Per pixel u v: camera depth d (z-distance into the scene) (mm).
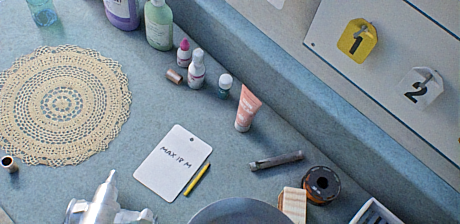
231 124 997
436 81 610
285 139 993
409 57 638
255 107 890
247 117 927
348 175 968
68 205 881
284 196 868
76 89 999
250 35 941
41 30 1064
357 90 788
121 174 920
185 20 1059
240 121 952
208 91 1031
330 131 908
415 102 657
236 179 938
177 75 1017
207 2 971
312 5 740
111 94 1002
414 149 777
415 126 713
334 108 877
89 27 1082
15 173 900
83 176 910
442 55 596
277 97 973
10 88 985
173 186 915
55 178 903
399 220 880
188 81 1019
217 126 992
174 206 899
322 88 897
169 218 887
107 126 965
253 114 912
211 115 1003
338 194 905
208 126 990
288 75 904
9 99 973
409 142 775
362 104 802
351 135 865
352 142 877
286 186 942
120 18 1046
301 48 827
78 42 1059
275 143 986
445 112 652
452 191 820
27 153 920
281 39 854
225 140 978
